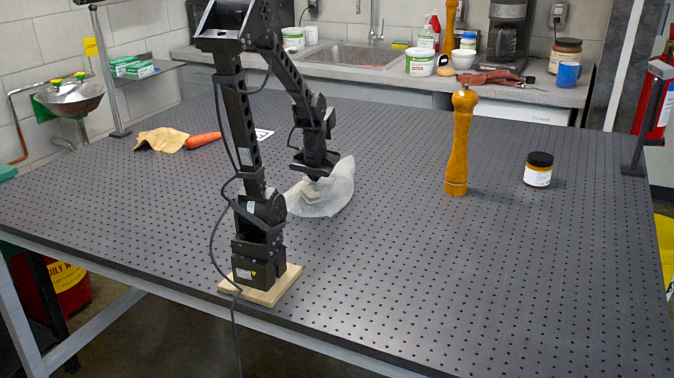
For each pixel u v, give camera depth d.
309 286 1.083
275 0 2.851
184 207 1.398
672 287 2.143
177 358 2.067
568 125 2.316
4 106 2.169
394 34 2.908
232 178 0.977
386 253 1.188
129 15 2.646
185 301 1.142
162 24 2.856
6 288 1.573
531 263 1.135
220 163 1.645
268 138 1.823
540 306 1.010
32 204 1.433
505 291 1.053
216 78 0.847
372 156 1.664
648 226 1.256
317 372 1.986
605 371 0.864
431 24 2.696
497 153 1.660
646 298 1.023
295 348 2.100
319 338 0.979
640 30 1.762
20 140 2.227
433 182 1.491
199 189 1.489
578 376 0.856
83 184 1.536
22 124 2.255
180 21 2.972
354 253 1.186
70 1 2.341
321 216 1.337
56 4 2.284
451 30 2.559
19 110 2.230
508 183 1.474
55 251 1.302
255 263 1.025
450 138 1.782
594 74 2.514
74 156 1.729
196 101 2.220
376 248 1.202
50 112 2.286
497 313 0.996
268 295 1.038
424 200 1.398
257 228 1.085
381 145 1.742
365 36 2.996
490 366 0.880
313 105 1.180
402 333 0.955
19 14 2.149
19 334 1.643
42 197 1.469
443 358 0.898
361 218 1.323
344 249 1.201
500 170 1.550
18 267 2.113
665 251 2.020
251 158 0.946
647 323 0.961
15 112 2.175
